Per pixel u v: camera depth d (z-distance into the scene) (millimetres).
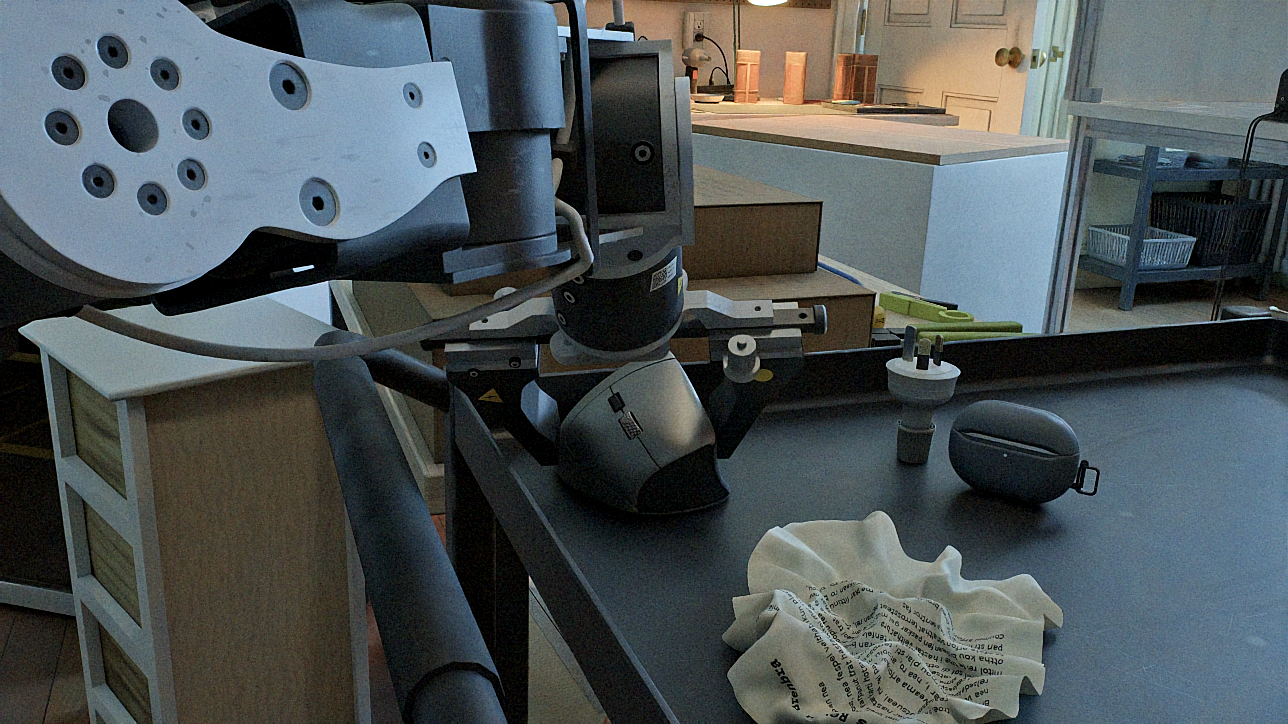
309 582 1420
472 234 312
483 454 534
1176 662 419
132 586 1369
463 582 645
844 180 2376
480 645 291
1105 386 750
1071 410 699
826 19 3903
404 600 306
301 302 1973
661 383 536
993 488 557
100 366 1243
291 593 1405
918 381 578
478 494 632
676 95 381
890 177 2289
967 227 2354
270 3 244
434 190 271
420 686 274
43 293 202
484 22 297
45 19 187
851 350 691
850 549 474
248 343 1349
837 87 3585
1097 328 4031
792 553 455
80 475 1376
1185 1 2225
